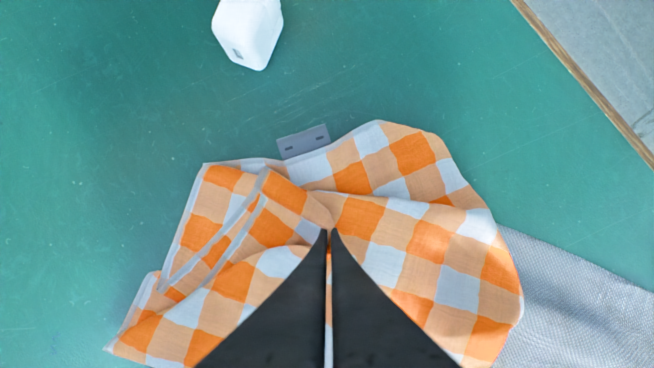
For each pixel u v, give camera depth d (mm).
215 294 200
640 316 221
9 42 243
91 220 231
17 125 237
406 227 206
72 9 245
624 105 1001
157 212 231
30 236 230
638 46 1017
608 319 219
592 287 223
